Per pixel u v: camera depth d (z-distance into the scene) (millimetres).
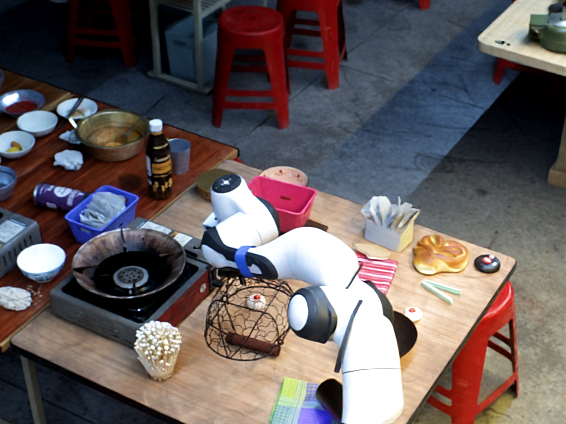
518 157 4740
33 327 2555
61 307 2544
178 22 5050
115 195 2875
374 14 5810
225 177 2361
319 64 5039
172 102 4915
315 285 2037
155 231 2660
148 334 2369
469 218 4342
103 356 2494
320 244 2092
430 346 2603
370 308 2056
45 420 3126
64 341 2525
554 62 3879
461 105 5076
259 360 2522
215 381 2456
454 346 2609
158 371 2414
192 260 2665
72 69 5103
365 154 4672
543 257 4168
